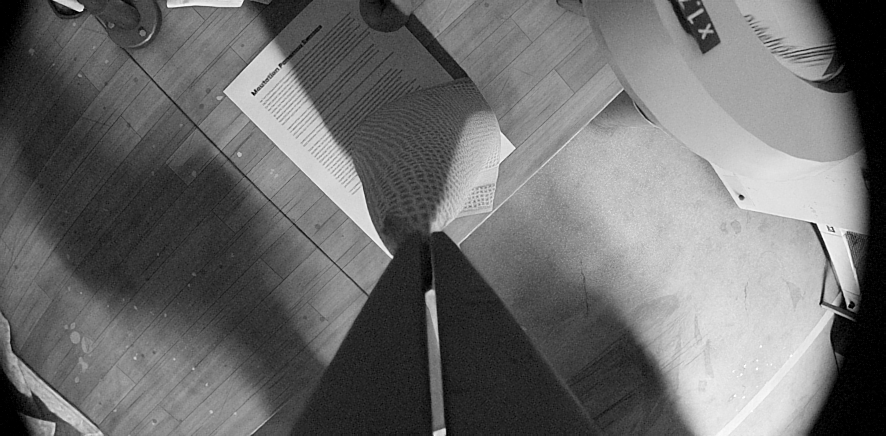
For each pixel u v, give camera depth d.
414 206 0.146
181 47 0.443
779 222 1.511
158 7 0.428
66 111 0.442
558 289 1.481
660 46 0.127
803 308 1.588
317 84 0.460
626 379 1.562
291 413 1.486
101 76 0.440
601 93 0.483
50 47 0.428
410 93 0.453
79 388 0.496
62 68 0.434
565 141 0.489
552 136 0.487
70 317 0.480
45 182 0.453
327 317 0.503
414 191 0.160
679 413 1.612
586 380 1.548
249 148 0.466
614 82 0.482
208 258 0.482
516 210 1.425
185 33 0.441
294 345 0.505
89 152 0.452
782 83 0.124
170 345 0.495
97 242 0.469
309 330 0.504
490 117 0.414
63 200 0.458
